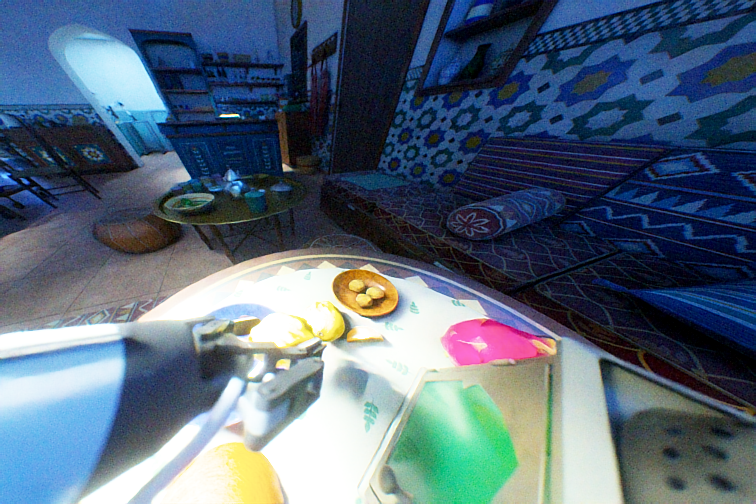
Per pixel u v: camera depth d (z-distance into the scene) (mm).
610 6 576
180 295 365
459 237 676
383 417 209
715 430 77
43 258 1218
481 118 940
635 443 67
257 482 160
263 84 3045
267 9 2581
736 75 465
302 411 98
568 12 642
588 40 624
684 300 357
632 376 94
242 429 204
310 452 189
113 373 67
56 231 1521
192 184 933
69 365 62
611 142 628
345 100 1858
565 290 470
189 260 1163
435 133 1166
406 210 874
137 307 872
